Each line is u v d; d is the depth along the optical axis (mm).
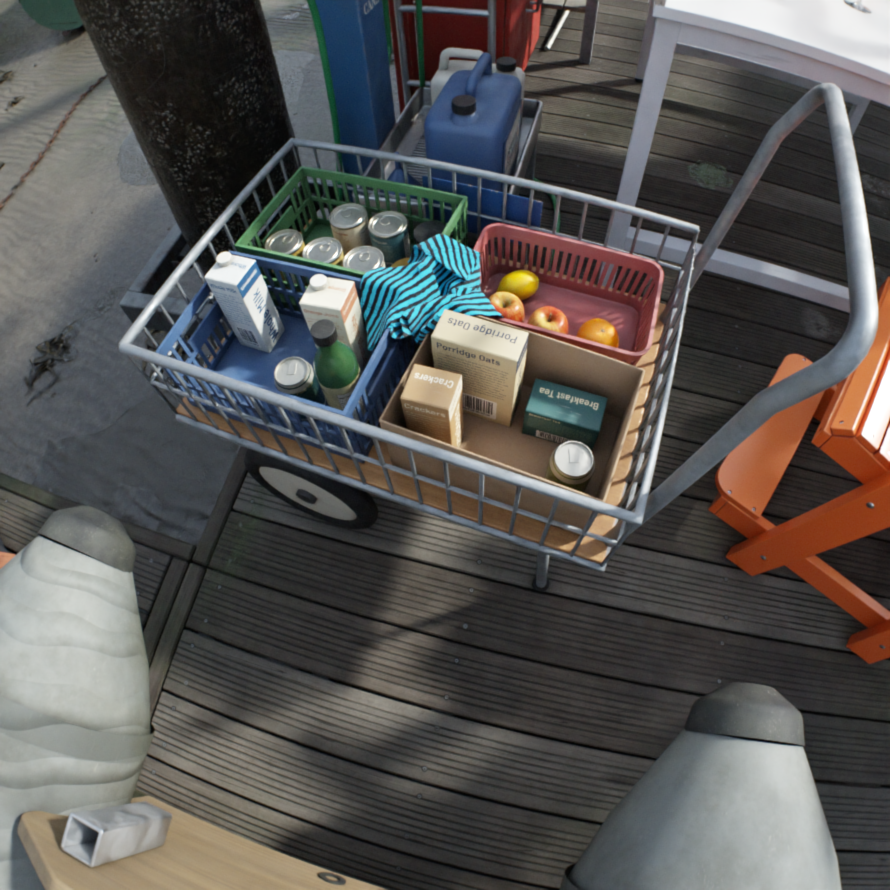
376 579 1206
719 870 452
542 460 925
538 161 1849
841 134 489
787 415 1181
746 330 1499
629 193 1242
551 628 1151
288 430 847
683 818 515
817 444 827
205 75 1080
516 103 1194
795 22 841
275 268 949
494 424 957
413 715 1075
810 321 1517
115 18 899
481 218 1076
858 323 374
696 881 452
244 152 1303
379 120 1335
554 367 912
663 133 1945
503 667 1117
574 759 1027
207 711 1075
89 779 562
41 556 650
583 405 884
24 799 491
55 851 427
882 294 930
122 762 615
